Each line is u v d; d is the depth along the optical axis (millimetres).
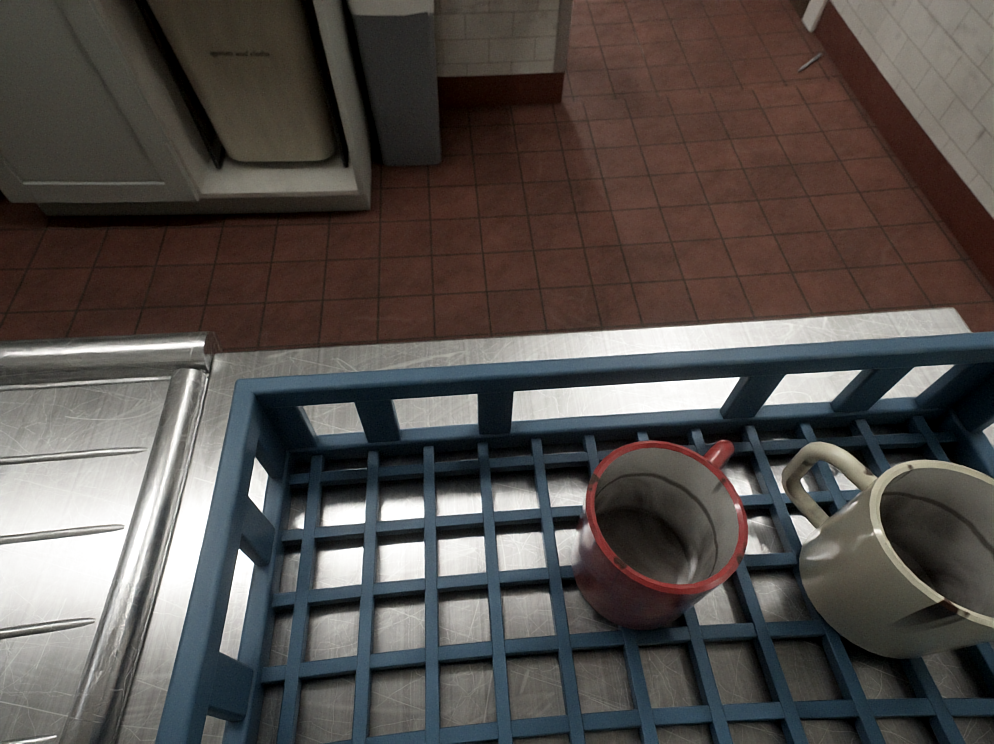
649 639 378
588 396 490
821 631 383
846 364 400
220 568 315
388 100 1840
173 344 495
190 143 1727
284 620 395
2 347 491
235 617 396
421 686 374
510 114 2201
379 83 1796
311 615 396
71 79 1486
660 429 456
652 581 302
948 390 443
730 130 2151
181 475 447
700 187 1988
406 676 377
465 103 2212
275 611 393
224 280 1742
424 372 381
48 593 408
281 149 1768
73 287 1717
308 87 1626
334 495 441
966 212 1818
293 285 1736
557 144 2109
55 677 383
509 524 422
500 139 2122
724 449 356
